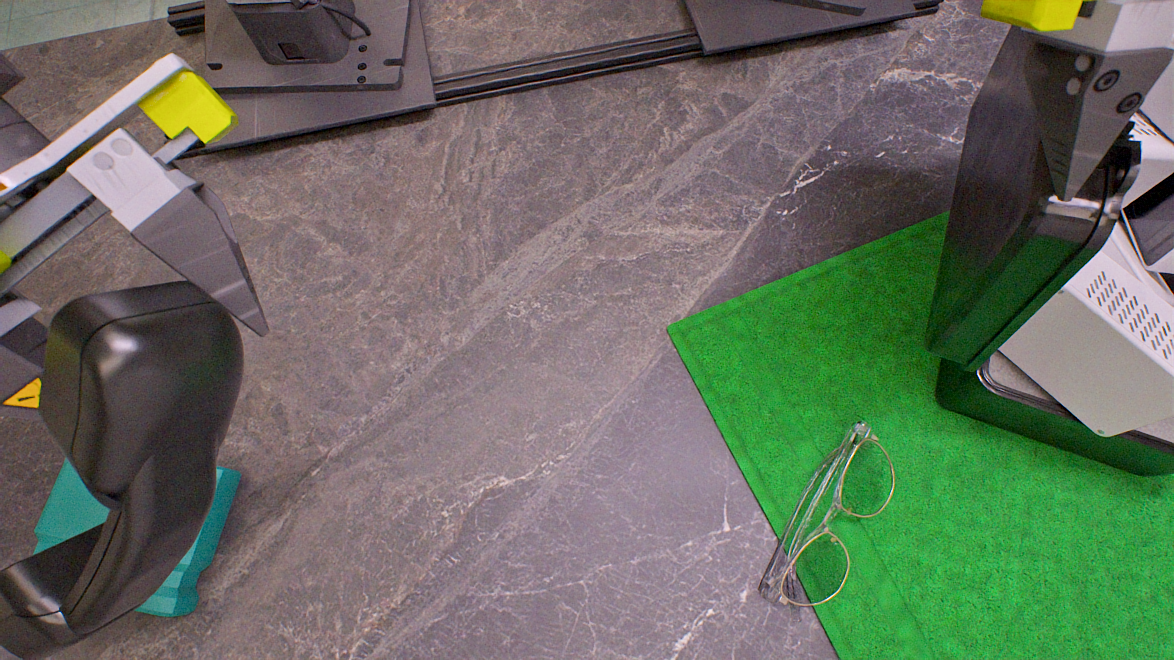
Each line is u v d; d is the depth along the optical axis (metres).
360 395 0.482
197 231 0.225
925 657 0.406
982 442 0.453
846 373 0.474
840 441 0.456
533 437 0.467
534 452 0.463
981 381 0.399
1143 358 0.331
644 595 0.427
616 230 0.526
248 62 0.556
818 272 0.504
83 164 0.211
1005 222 0.286
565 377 0.483
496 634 0.421
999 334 0.334
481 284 0.512
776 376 0.475
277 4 0.502
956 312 0.342
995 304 0.318
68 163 0.224
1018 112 0.316
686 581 0.430
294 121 0.542
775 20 0.568
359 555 0.441
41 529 0.419
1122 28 0.194
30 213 0.212
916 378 0.471
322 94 0.552
